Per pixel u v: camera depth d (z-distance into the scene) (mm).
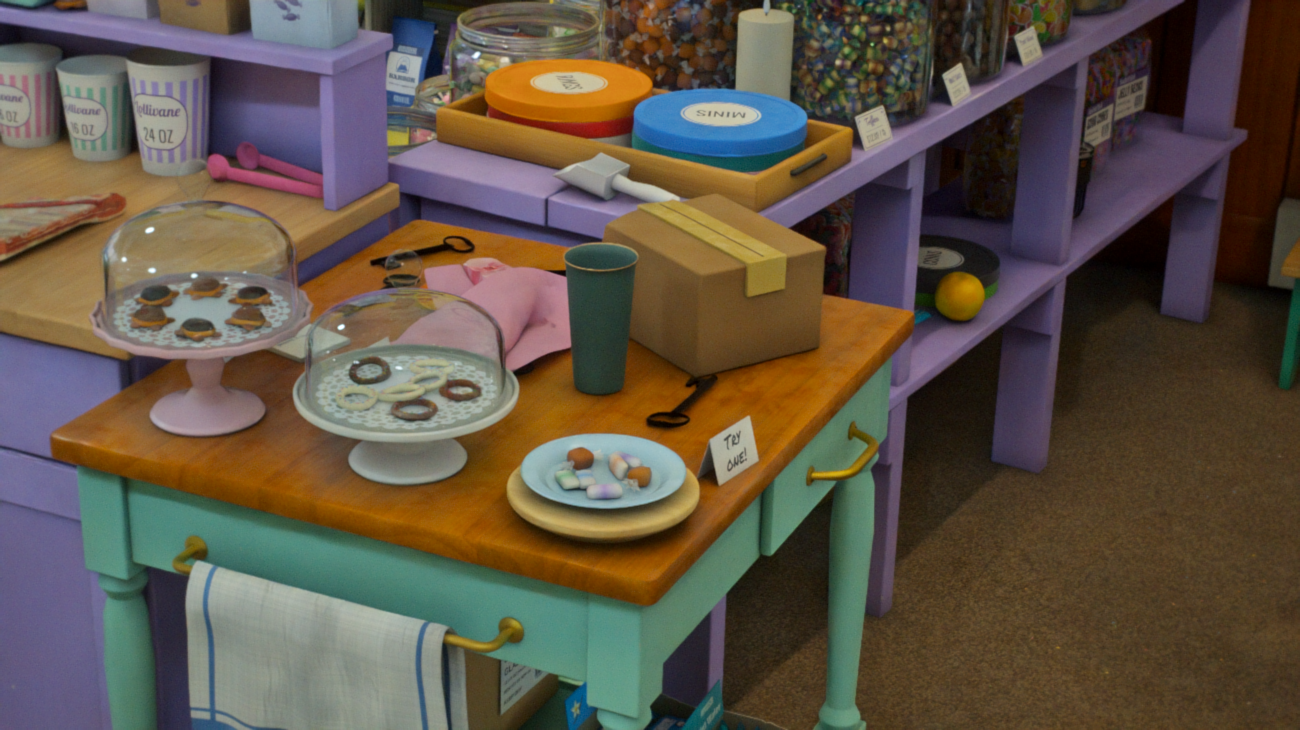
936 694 3196
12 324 2336
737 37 3084
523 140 2833
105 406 2211
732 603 3424
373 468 2078
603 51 3138
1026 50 3325
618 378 2261
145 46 2745
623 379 2272
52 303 2347
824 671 3247
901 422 3282
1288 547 3633
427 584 2048
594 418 2211
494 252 2629
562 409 2229
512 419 2204
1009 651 3311
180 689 2512
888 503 3315
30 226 2476
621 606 1954
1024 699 3190
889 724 3121
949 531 3658
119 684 2257
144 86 2683
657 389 2279
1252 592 3493
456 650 2034
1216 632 3376
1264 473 3883
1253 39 4526
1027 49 3328
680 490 2008
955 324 3464
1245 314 4562
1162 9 3758
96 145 2767
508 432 2177
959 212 3942
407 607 2068
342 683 2065
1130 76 4218
